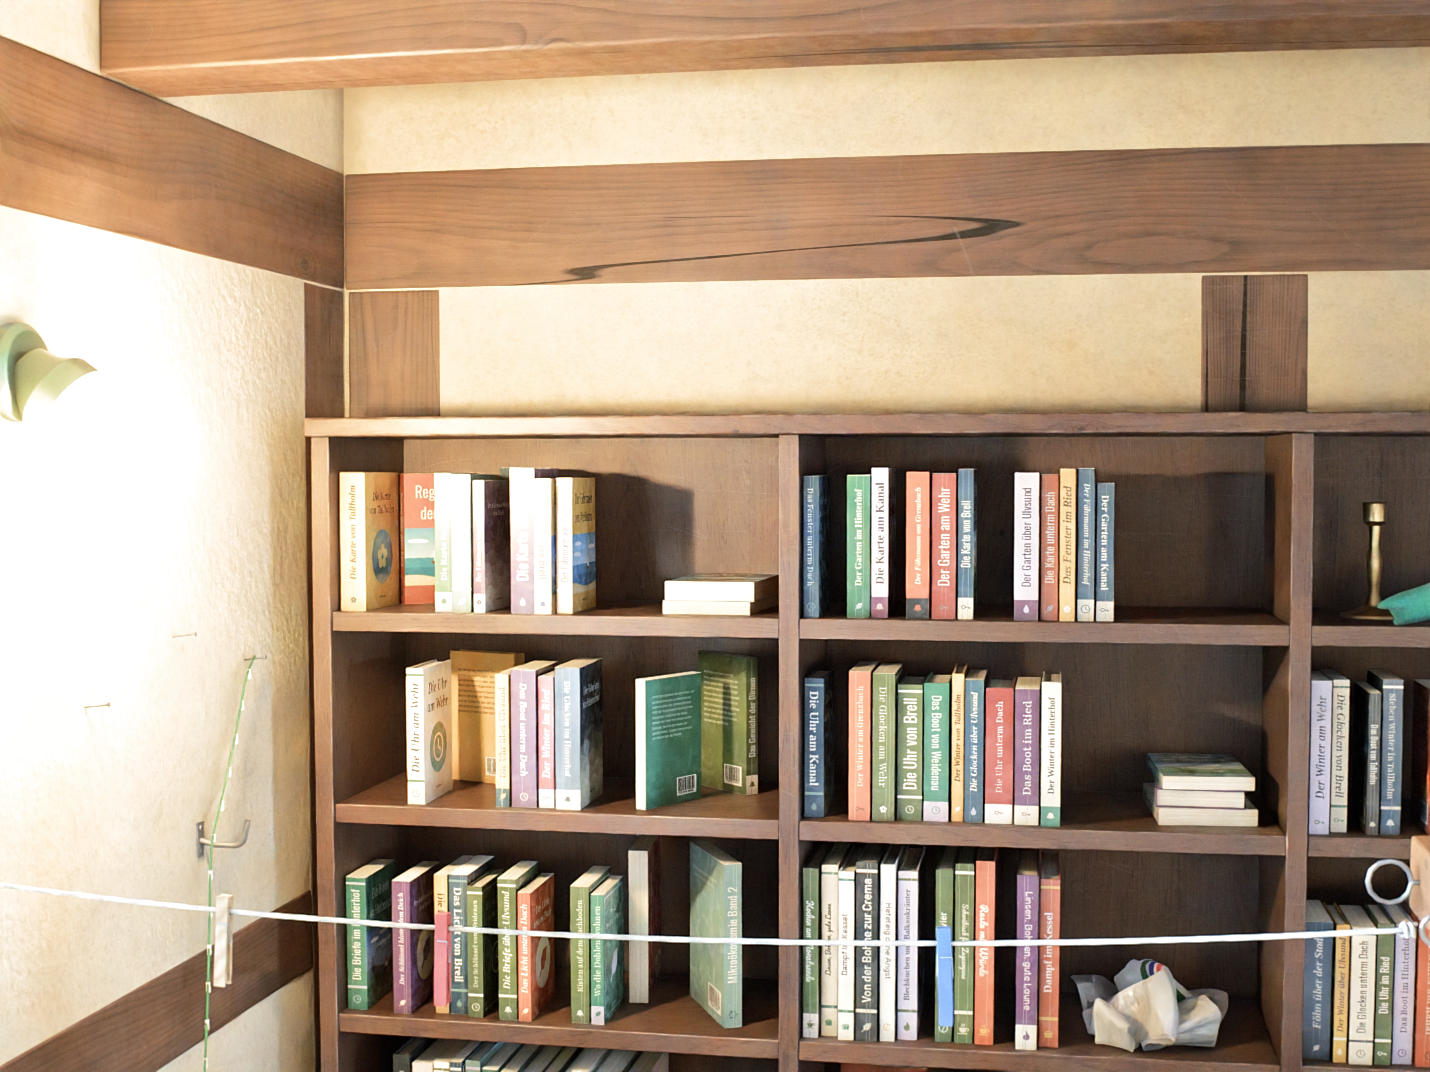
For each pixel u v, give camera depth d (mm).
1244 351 2480
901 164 2555
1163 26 1800
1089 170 2507
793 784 2324
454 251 2680
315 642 2431
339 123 2689
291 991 2537
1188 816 2285
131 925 2087
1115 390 2516
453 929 1375
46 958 1905
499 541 2477
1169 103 2485
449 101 2673
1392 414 2157
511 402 2676
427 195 2684
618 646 2651
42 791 1899
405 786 2579
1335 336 2459
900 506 2567
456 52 1922
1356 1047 2226
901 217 2558
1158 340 2502
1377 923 2223
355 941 2472
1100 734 2530
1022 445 2531
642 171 2623
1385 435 2367
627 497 2639
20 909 1856
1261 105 2462
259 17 1958
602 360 2648
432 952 2542
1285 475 2257
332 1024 2453
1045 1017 2309
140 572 2107
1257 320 2475
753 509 2605
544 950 2487
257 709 2426
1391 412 2158
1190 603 2499
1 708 1822
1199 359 2493
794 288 2592
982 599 2551
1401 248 2436
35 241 1877
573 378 2658
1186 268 2490
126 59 1989
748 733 2506
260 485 2431
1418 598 2174
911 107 2550
